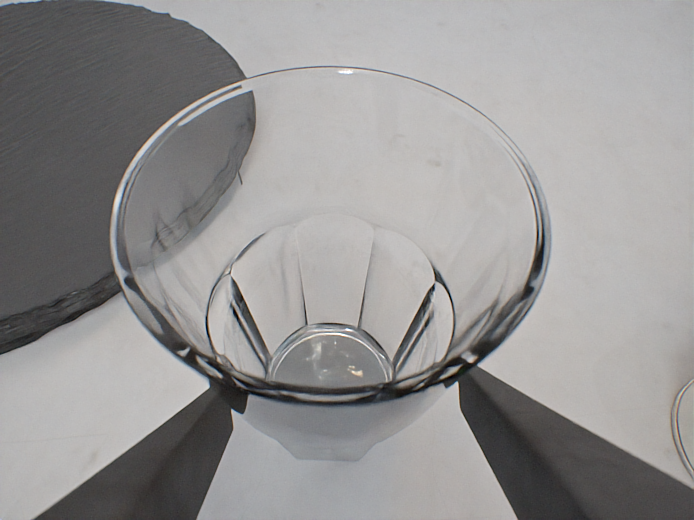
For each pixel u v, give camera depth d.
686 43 0.358
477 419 0.110
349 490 0.170
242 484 0.170
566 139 0.288
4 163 0.240
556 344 0.206
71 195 0.227
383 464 0.175
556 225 0.247
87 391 0.190
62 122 0.259
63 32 0.315
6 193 0.227
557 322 0.212
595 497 0.062
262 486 0.170
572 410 0.189
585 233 0.244
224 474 0.172
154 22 0.325
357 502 0.168
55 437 0.179
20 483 0.169
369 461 0.176
